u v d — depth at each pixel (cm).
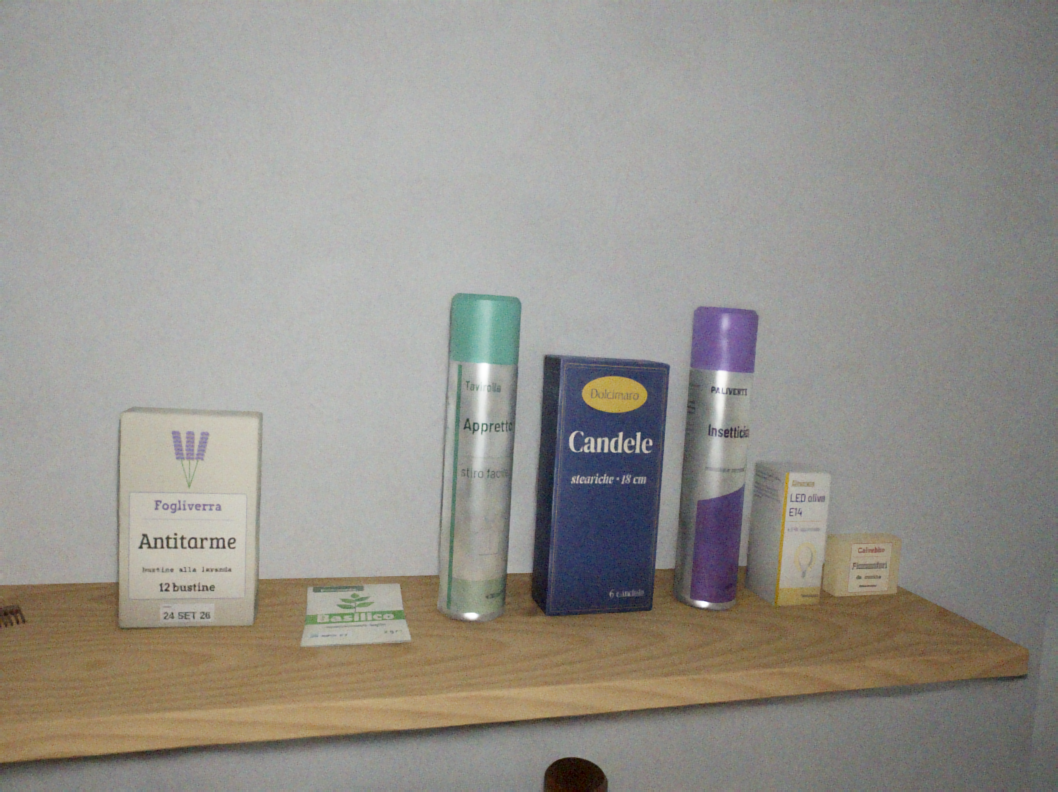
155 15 58.8
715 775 80.2
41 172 57.6
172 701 44.3
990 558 88.1
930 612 68.3
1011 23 81.6
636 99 70.5
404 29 64.1
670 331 73.7
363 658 51.6
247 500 54.4
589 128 69.5
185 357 61.7
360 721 46.2
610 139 70.1
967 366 84.5
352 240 64.6
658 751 77.9
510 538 71.1
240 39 60.6
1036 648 91.6
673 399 74.5
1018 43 82.2
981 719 90.2
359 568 67.4
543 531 62.5
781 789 82.8
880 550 71.6
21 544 59.7
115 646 50.5
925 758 88.3
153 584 53.4
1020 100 83.0
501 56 66.6
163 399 61.6
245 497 54.3
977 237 83.1
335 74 62.9
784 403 78.1
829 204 77.4
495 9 66.1
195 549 53.9
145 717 42.7
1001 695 90.7
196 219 61.0
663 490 75.1
